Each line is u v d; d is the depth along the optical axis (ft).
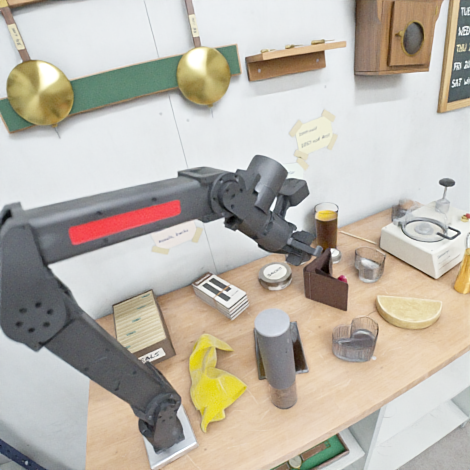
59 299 0.840
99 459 1.534
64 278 2.325
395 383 1.634
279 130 2.430
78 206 0.883
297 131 2.487
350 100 2.536
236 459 1.446
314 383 1.740
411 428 3.455
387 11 1.959
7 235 0.700
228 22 1.915
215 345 1.948
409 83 2.676
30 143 1.815
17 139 1.775
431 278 2.278
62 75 1.622
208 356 1.845
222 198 1.183
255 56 1.904
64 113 1.717
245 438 1.532
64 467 3.431
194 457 1.485
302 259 1.582
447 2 2.417
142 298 2.399
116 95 1.813
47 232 0.813
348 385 1.686
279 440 1.494
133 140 2.057
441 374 2.818
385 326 1.988
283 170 1.414
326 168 2.778
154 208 1.037
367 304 2.190
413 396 2.699
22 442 2.977
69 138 1.893
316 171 2.752
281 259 2.864
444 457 3.338
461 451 3.347
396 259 2.554
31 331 0.817
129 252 2.439
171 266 2.651
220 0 1.833
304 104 2.401
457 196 3.788
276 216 1.528
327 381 1.735
